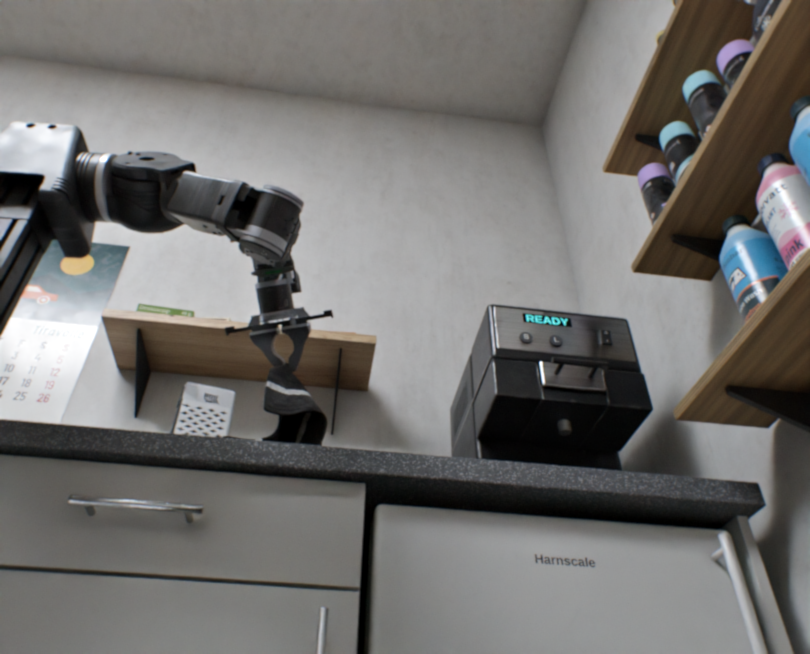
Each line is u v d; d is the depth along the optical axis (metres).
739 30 1.222
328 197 2.165
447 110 2.560
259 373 1.648
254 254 0.919
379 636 0.855
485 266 2.061
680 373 1.389
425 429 1.656
